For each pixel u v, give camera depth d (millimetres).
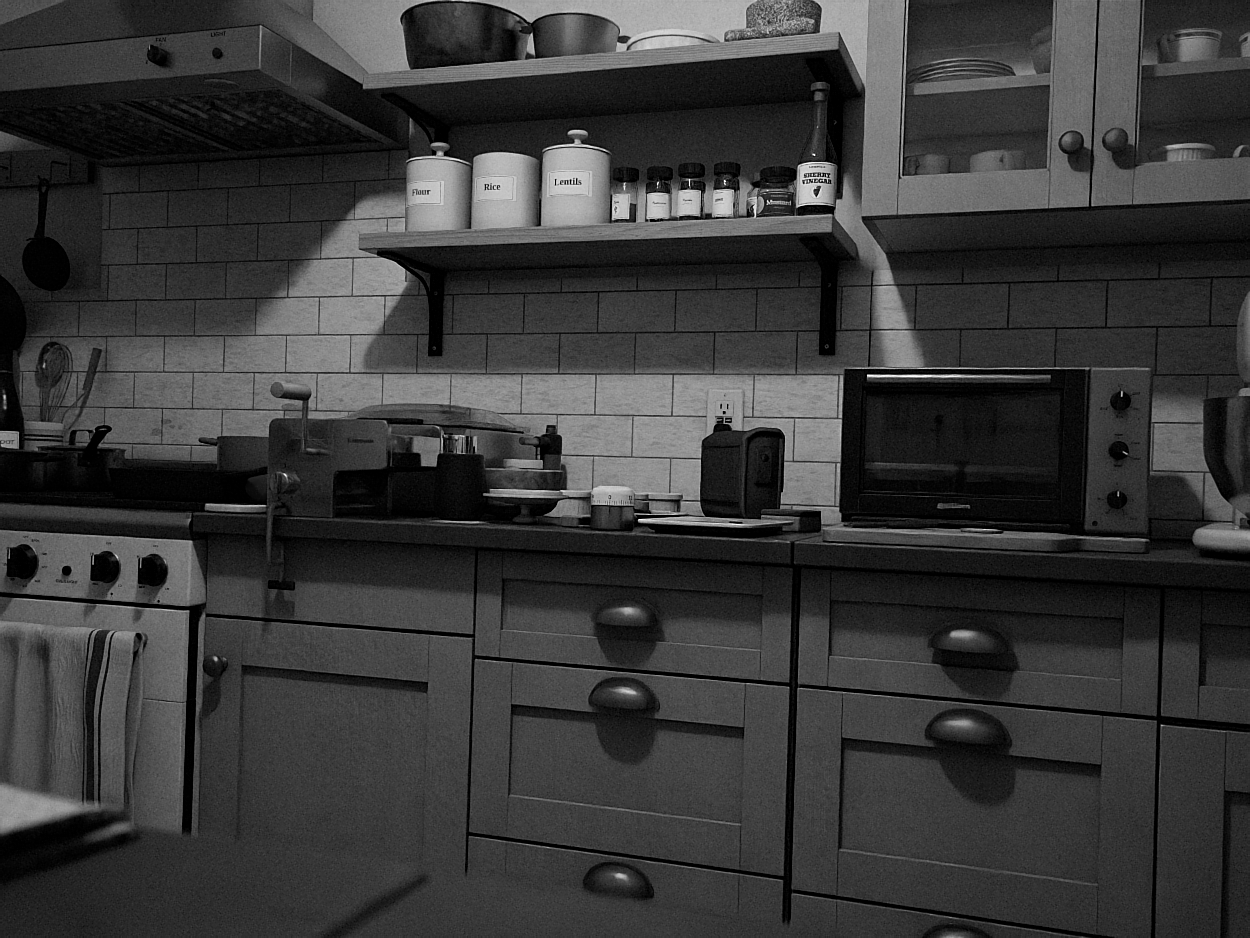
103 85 2152
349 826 1855
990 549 1526
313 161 2573
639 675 1696
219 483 2020
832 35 1969
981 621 1545
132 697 1881
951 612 1567
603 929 214
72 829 245
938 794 1571
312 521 1830
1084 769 1514
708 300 2288
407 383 2497
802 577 1622
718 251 2158
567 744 1739
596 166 2191
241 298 2630
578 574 1727
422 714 1816
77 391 2772
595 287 2363
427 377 2482
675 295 2310
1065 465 1674
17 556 1989
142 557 1903
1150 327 2039
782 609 1630
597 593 1726
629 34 2352
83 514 1973
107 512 1963
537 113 2362
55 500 2056
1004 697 1537
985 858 1552
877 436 2017
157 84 2134
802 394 2229
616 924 217
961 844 1561
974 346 2130
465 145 2466
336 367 2552
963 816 1561
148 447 2708
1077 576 1477
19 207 2841
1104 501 1660
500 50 2246
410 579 1815
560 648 1735
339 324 2550
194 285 2670
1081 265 2074
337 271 2552
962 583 1555
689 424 2299
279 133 2440
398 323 2504
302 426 1801
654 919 220
